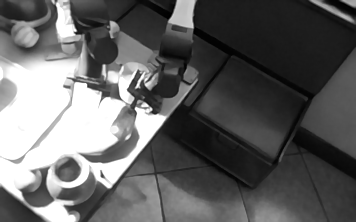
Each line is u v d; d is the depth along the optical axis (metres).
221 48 1.925
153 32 1.854
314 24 1.465
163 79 0.830
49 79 1.271
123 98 1.237
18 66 1.260
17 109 1.185
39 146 1.131
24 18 1.345
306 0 1.402
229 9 1.646
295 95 1.776
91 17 0.792
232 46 1.778
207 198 1.877
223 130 1.612
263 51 1.687
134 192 1.838
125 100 1.240
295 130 1.646
